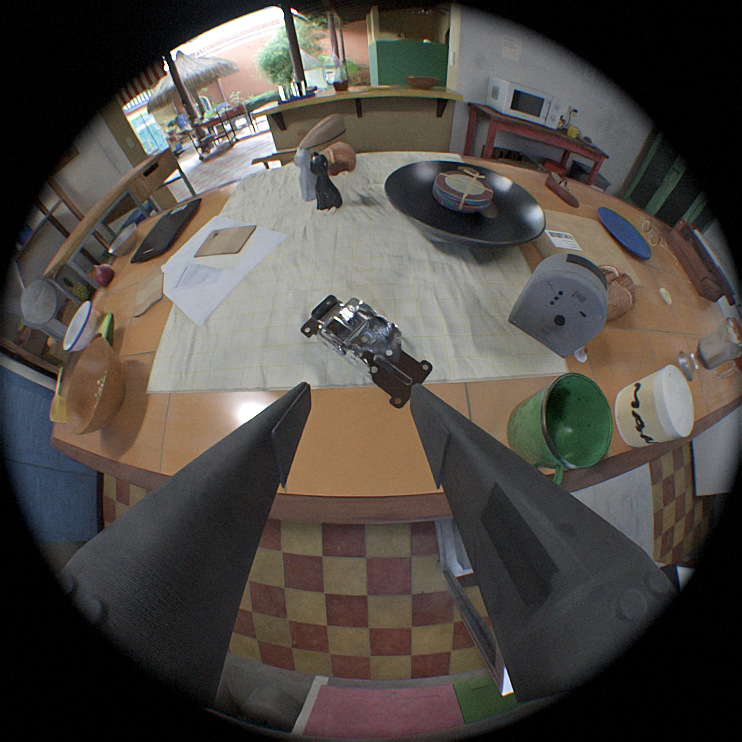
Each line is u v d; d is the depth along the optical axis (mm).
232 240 385
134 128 2717
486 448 52
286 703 442
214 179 2458
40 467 515
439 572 796
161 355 310
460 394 261
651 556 204
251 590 842
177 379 291
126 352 323
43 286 202
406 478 234
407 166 364
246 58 4450
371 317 257
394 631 750
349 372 278
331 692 507
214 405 274
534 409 188
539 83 756
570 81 614
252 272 351
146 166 742
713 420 187
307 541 945
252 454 50
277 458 63
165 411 275
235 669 564
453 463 59
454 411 76
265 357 292
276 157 1038
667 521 689
